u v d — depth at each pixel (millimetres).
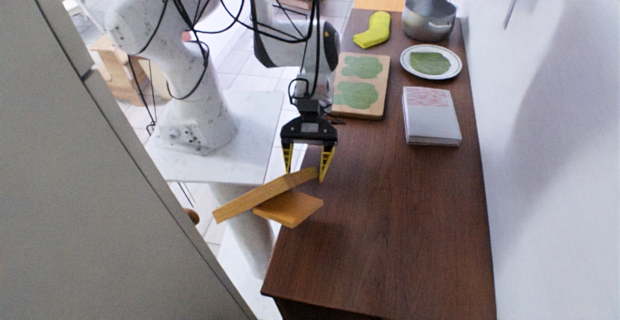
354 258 664
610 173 332
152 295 329
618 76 331
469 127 890
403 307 598
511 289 541
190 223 394
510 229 588
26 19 166
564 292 385
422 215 721
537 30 563
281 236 702
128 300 292
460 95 978
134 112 2322
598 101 368
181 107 752
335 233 701
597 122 367
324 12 3173
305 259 667
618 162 321
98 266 252
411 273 639
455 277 629
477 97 927
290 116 2219
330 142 680
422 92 934
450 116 877
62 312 218
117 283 276
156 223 324
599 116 364
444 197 749
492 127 767
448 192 757
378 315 591
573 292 366
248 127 874
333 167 818
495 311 582
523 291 497
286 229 712
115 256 271
